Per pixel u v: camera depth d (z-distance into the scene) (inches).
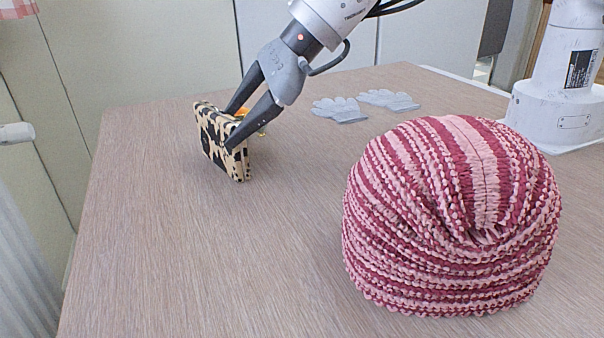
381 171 11.24
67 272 49.53
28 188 44.07
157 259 14.91
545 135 21.52
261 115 16.36
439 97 30.12
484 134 10.93
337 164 21.11
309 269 14.09
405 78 35.06
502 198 10.24
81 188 53.77
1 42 42.39
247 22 50.99
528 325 11.63
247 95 20.27
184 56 50.82
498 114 26.53
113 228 16.79
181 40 49.73
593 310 12.01
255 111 16.69
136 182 20.26
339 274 13.81
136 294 13.37
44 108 47.17
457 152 10.38
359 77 35.95
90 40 45.68
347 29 16.61
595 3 18.81
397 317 12.08
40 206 46.31
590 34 19.08
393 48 62.22
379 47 61.23
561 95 20.85
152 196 18.98
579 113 20.38
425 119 12.24
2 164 39.11
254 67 19.92
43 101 46.77
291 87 15.64
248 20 50.92
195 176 20.57
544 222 10.74
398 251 10.91
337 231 15.97
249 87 20.04
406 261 11.14
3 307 27.12
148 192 19.32
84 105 48.82
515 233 10.40
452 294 11.34
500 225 10.70
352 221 12.42
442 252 10.59
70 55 45.59
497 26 103.20
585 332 11.34
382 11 18.16
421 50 64.66
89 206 18.41
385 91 31.52
